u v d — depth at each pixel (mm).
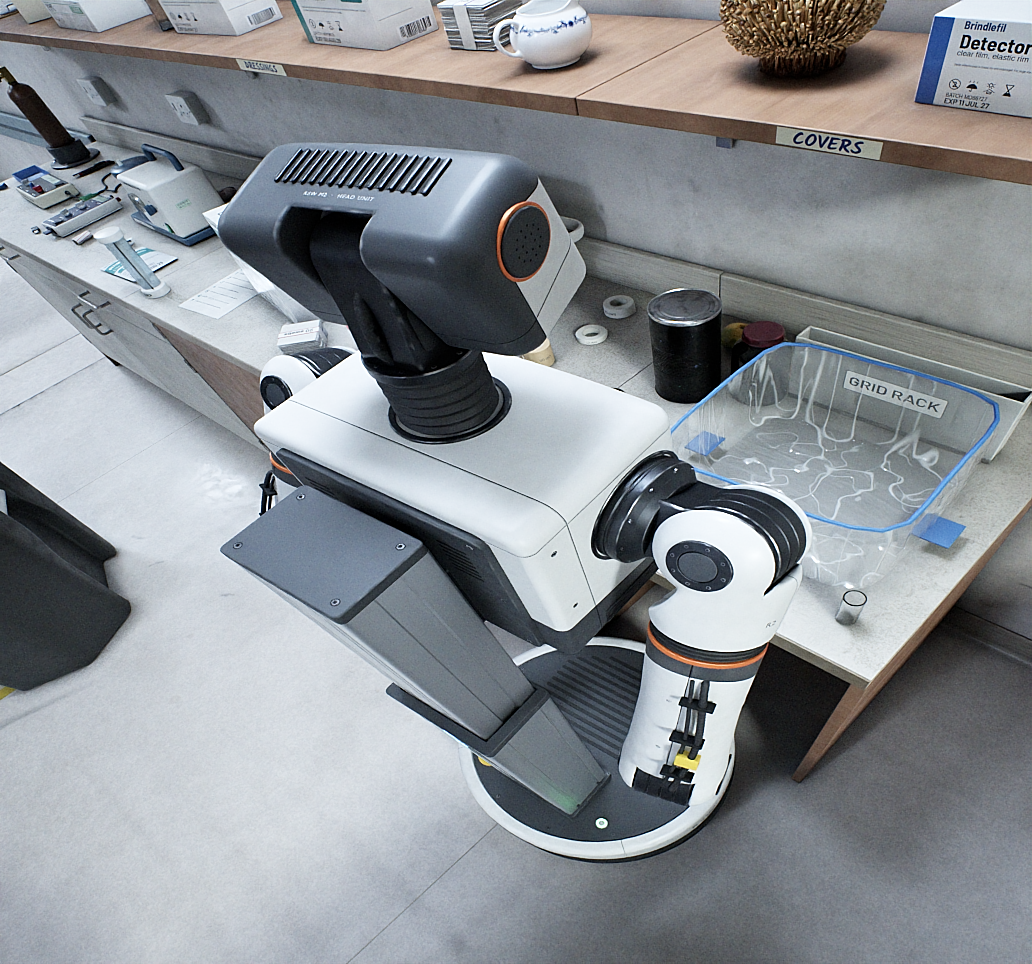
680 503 537
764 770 1589
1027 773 1494
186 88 1900
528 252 407
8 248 2320
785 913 1402
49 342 3353
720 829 1523
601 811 1356
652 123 765
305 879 1591
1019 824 1435
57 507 2125
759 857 1475
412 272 388
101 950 1557
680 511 531
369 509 593
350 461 558
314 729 1831
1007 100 612
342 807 1686
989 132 607
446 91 916
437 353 496
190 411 2807
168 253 1865
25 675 1977
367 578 520
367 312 455
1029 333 994
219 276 1733
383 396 602
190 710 1925
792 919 1393
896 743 1579
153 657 2060
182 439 2699
